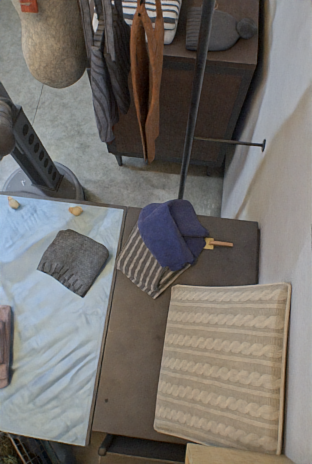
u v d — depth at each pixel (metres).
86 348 1.068
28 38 0.852
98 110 0.984
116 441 1.127
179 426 0.898
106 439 1.003
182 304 1.013
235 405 0.792
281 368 0.790
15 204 1.179
